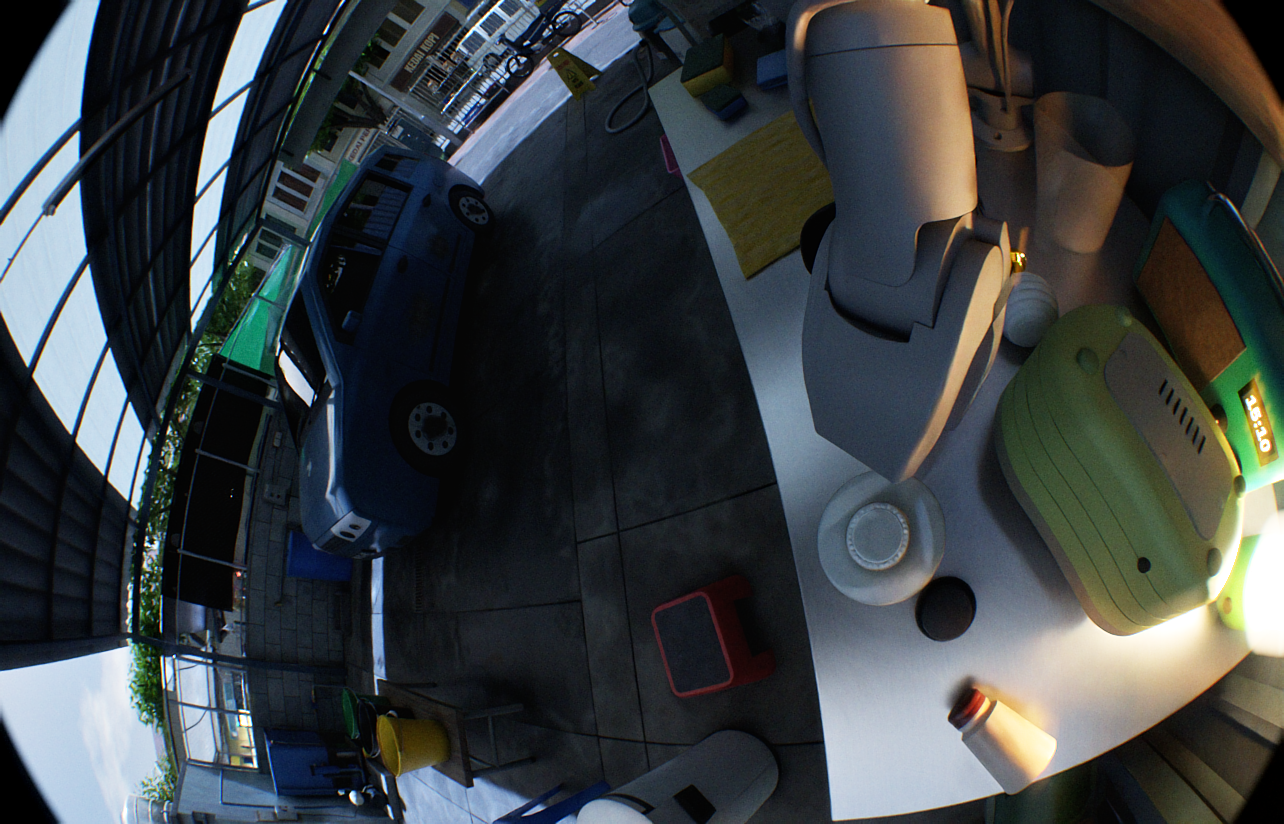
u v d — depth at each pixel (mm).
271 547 3393
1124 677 142
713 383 1567
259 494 3472
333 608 3773
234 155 2131
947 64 77
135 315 1473
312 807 1759
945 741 242
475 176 5070
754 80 667
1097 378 155
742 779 832
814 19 87
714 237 603
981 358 167
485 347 2869
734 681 974
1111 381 147
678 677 1067
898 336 168
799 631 1105
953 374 136
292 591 3419
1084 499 166
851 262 156
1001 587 264
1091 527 162
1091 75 163
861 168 120
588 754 1387
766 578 1225
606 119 2887
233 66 1185
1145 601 110
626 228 2224
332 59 2593
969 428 325
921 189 110
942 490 328
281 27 1399
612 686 1433
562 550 1806
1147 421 125
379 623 2998
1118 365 148
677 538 1469
